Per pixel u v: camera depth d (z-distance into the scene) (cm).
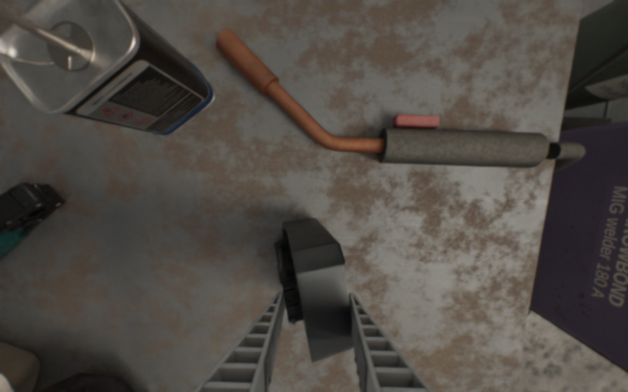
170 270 25.9
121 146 24.1
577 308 39.0
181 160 24.2
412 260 25.5
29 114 23.7
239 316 26.6
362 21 22.2
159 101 18.1
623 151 33.9
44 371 27.8
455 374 27.4
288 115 23.5
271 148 24.0
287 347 27.1
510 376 27.3
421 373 27.4
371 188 24.4
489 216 24.7
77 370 27.7
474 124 23.4
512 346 26.8
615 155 34.8
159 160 24.2
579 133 39.6
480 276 25.7
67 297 26.5
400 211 24.7
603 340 35.5
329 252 15.4
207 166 24.3
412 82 22.9
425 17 22.1
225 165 24.2
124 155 24.2
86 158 24.3
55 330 27.0
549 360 121.0
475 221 24.8
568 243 40.7
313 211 24.8
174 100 19.1
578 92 48.0
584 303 38.1
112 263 25.8
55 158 24.3
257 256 25.6
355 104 23.3
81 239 25.5
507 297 26.0
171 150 24.1
